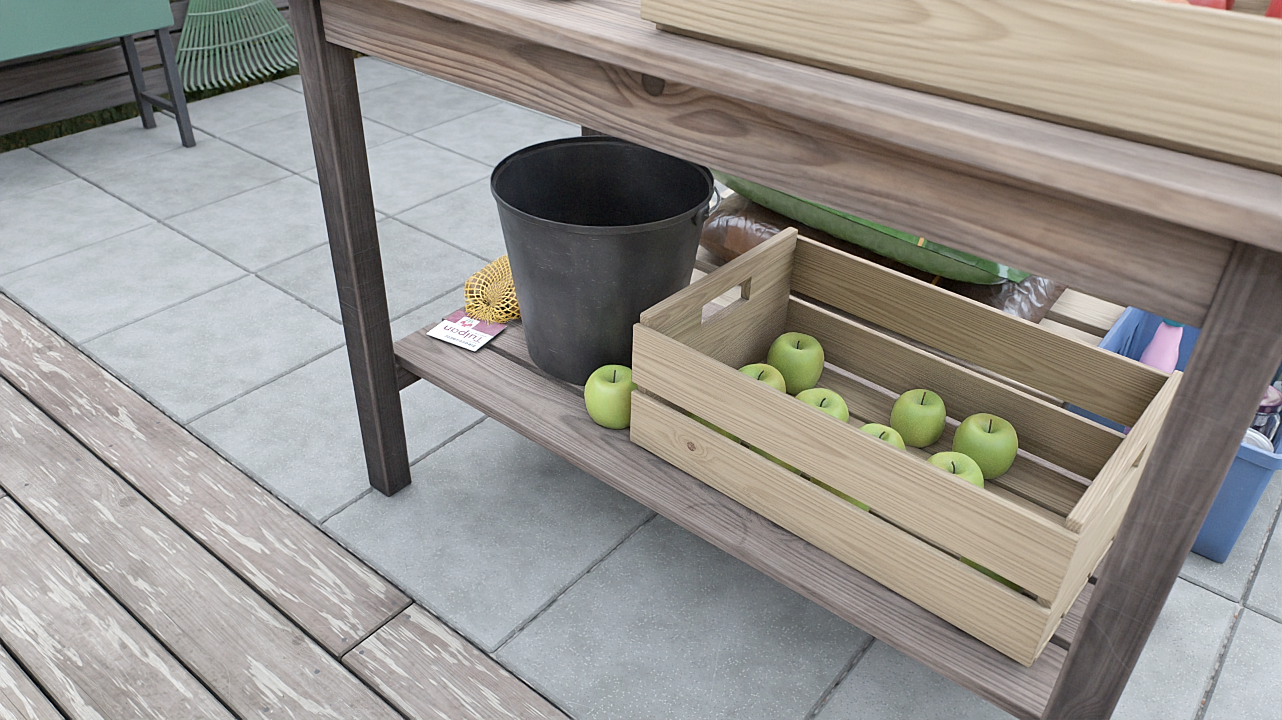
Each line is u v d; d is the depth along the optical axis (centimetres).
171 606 124.9
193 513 138.9
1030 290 153.8
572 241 113.8
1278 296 56.5
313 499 142.0
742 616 125.9
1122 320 151.1
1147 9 54.8
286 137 255.8
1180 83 55.4
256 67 283.9
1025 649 91.0
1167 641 124.5
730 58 72.1
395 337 178.2
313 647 120.1
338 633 121.9
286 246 206.0
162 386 163.8
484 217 220.2
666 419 112.0
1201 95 55.1
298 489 143.7
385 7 97.5
